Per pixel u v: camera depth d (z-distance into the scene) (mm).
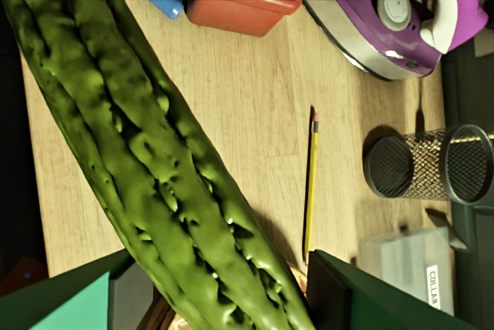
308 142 319
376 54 314
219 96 279
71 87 68
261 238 73
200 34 272
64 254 230
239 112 287
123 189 66
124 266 72
